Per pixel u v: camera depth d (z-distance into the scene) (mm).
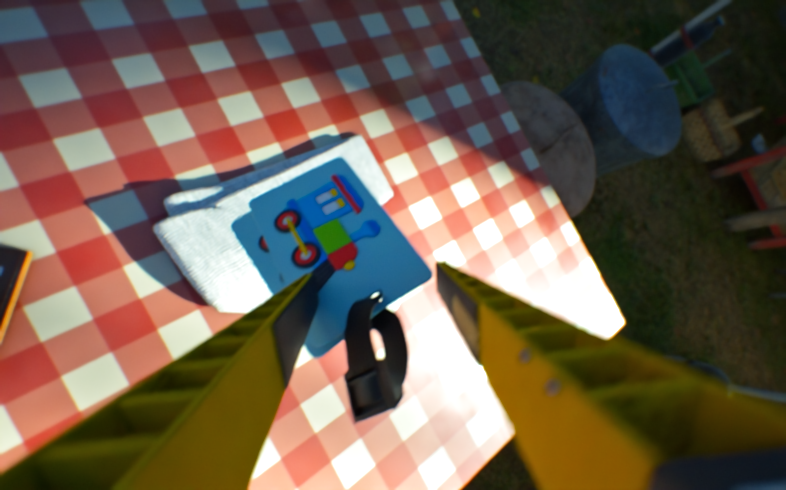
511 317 75
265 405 74
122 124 236
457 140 344
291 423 239
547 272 355
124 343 213
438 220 317
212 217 234
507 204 352
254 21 287
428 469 269
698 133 2097
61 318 204
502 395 73
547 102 812
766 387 1988
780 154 1895
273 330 84
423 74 344
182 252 224
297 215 168
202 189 241
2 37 220
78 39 236
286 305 98
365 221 162
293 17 301
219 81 266
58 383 198
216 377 57
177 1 266
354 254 152
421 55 347
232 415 59
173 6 264
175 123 249
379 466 256
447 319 301
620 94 940
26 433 190
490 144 359
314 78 297
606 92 938
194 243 227
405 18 349
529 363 57
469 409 292
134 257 224
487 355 81
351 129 301
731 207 2203
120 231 224
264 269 163
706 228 2065
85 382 203
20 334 196
